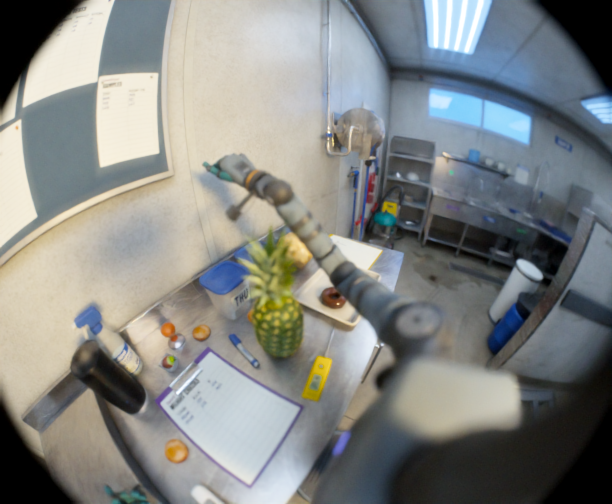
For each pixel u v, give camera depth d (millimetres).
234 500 157
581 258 363
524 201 1970
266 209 892
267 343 408
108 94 187
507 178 2030
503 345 1058
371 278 372
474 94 1710
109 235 340
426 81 2027
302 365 454
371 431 99
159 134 363
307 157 1051
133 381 290
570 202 1260
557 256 1637
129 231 393
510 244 2343
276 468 234
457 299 1820
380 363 1294
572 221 1332
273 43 524
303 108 869
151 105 303
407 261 2509
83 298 285
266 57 541
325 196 1395
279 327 383
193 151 493
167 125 372
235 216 361
